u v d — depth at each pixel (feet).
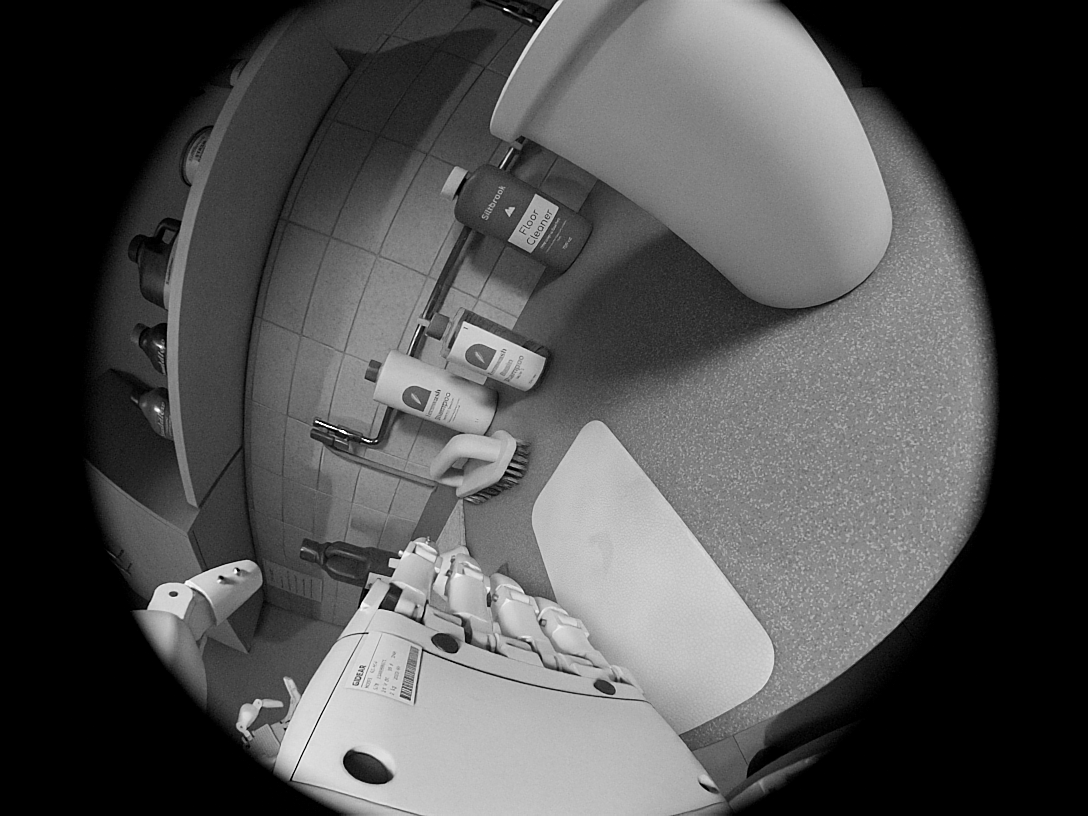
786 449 0.398
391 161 1.388
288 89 0.705
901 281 0.253
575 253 1.441
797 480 0.364
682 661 0.376
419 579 0.270
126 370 1.244
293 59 0.574
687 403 0.620
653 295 0.842
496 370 1.209
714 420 0.545
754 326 0.519
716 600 0.388
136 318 1.145
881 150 0.248
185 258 0.717
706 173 0.276
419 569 0.293
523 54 0.181
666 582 0.485
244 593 0.179
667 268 0.821
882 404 0.270
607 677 0.201
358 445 2.170
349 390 1.966
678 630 0.416
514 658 0.187
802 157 0.209
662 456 0.631
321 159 1.255
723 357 0.570
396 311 1.814
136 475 0.980
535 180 1.626
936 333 0.197
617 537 0.637
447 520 1.812
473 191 1.205
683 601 0.438
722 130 0.217
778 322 0.471
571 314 1.287
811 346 0.401
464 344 1.126
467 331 1.120
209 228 0.786
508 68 1.234
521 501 1.095
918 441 0.208
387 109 1.218
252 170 0.867
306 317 1.672
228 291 1.163
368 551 2.128
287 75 0.626
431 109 1.286
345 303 1.707
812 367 0.392
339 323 1.751
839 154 0.191
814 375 0.386
